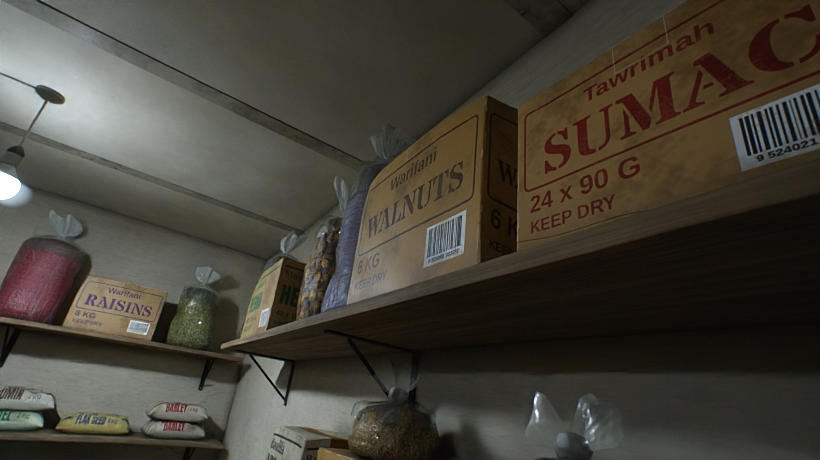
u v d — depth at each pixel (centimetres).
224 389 251.7
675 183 32.2
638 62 38.6
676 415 51.1
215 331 257.0
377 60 110.2
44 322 196.2
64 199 230.5
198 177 186.6
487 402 77.6
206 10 102.9
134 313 211.3
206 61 119.0
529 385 70.7
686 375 51.4
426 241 60.3
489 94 110.1
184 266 256.3
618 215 35.3
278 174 174.2
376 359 118.2
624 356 58.5
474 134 58.3
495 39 99.3
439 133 67.2
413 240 63.6
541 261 38.4
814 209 24.7
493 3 90.9
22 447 198.2
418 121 130.8
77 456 207.6
